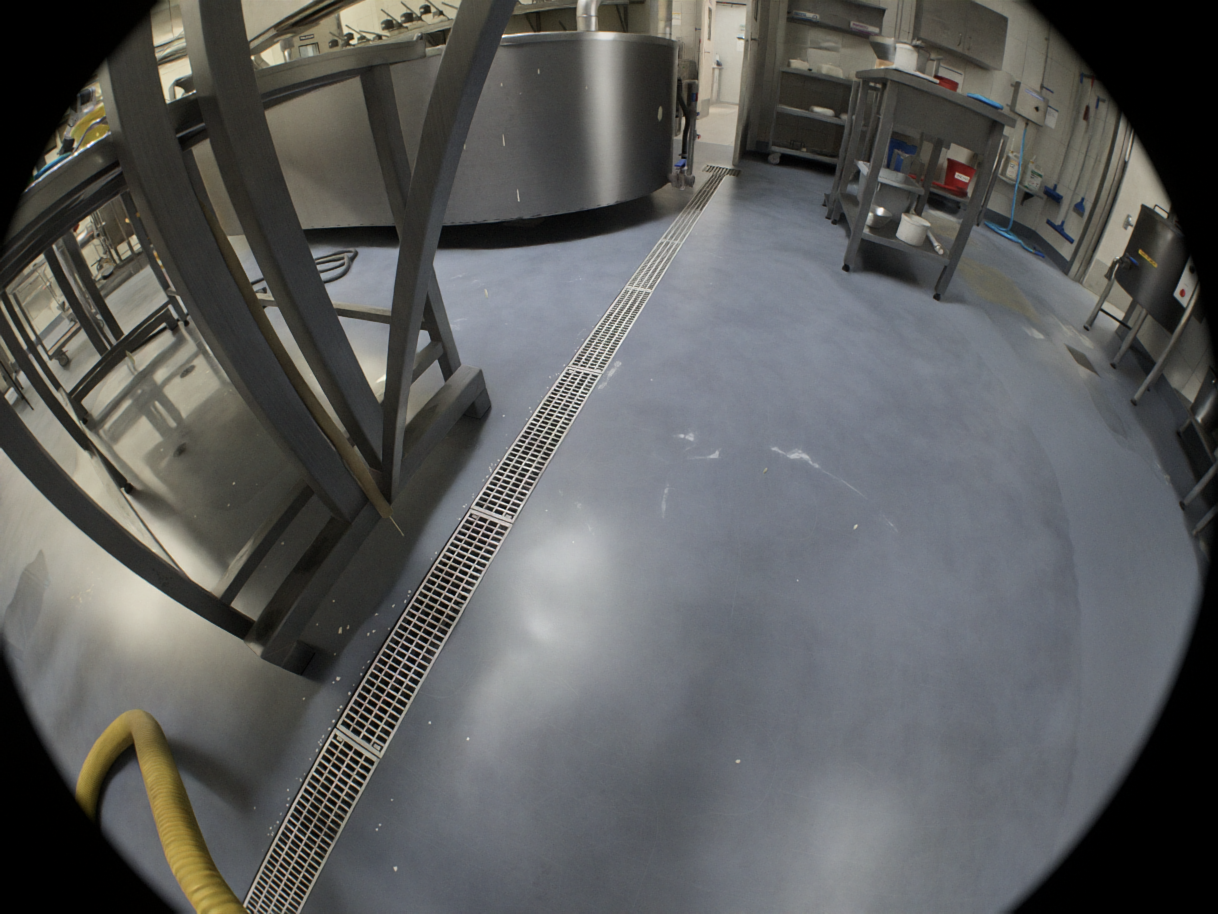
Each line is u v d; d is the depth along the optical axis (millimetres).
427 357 915
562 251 1685
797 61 2305
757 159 3136
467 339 1269
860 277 1566
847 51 2340
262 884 352
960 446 933
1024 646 570
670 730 577
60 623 566
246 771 481
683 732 574
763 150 3363
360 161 1482
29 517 787
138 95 167
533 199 1556
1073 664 507
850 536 786
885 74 940
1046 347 1302
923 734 513
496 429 1009
